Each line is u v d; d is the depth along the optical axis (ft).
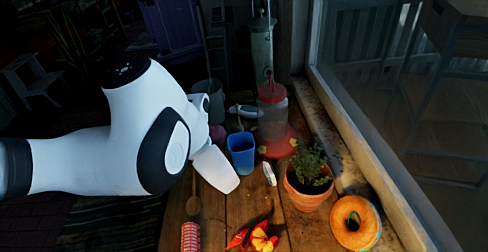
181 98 1.131
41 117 7.840
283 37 3.525
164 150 0.904
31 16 7.683
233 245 1.477
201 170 1.384
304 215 1.642
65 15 6.817
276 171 1.958
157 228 4.403
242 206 1.742
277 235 1.555
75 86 8.166
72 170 0.934
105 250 4.177
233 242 1.481
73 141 0.970
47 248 4.292
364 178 1.710
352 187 1.663
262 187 1.852
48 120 7.596
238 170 1.903
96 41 10.430
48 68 9.100
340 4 2.041
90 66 8.083
